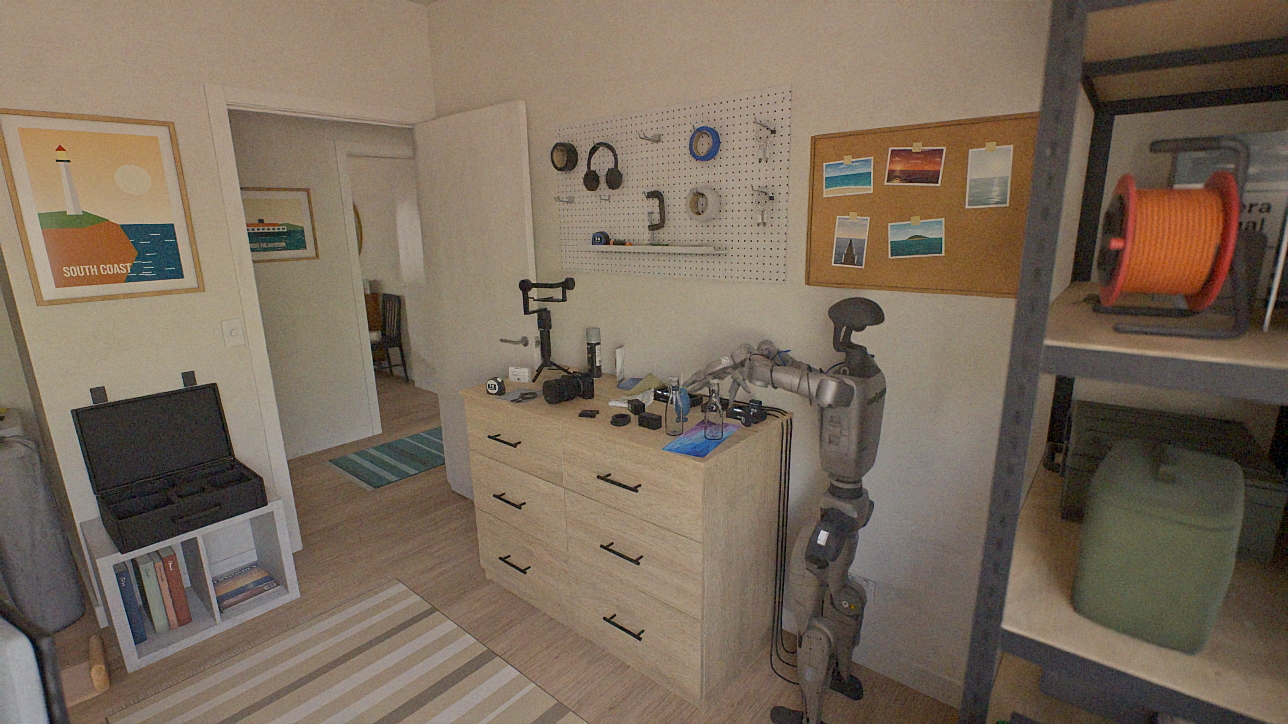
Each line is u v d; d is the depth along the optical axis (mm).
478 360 2974
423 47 2953
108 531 2058
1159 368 669
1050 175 699
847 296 1824
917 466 1784
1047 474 1327
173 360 2340
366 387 4282
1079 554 843
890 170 1657
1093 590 818
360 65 2733
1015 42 1424
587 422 1939
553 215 2619
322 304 3970
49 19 1935
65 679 1975
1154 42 865
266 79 2451
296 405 3930
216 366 2458
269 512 2371
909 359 1739
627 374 2510
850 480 1615
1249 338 736
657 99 2140
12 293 2020
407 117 2928
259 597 2382
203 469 2356
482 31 2692
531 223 2552
